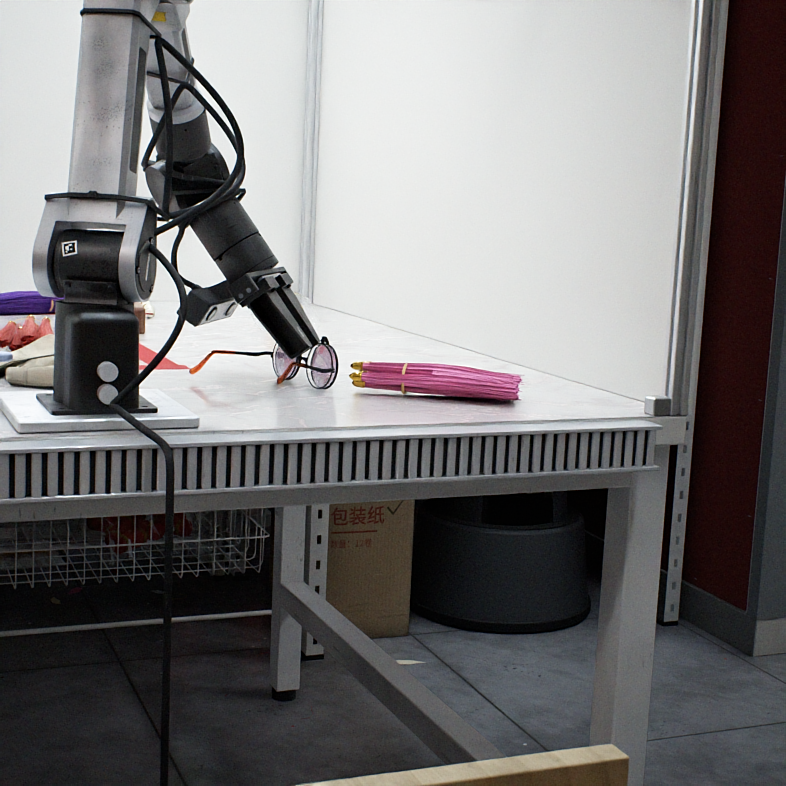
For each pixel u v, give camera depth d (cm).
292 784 205.8
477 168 173.5
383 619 272.6
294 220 229.9
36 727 222.2
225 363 153.8
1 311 191.3
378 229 204.1
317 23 224.3
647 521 134.2
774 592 271.5
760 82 267.2
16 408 113.8
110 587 298.1
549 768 54.7
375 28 203.6
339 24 217.3
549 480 128.8
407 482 118.1
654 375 137.9
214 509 115.7
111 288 112.7
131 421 109.1
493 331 170.3
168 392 131.9
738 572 276.4
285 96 225.7
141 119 117.5
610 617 136.7
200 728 224.9
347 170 215.4
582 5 149.3
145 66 117.6
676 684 255.3
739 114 273.7
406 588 273.3
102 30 115.1
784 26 260.1
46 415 111.3
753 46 269.1
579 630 283.9
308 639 257.8
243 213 140.6
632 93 140.6
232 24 220.2
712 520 284.5
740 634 275.7
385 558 270.7
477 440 120.4
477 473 120.9
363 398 133.8
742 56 272.5
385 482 117.3
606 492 324.4
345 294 217.2
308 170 227.4
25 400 117.9
